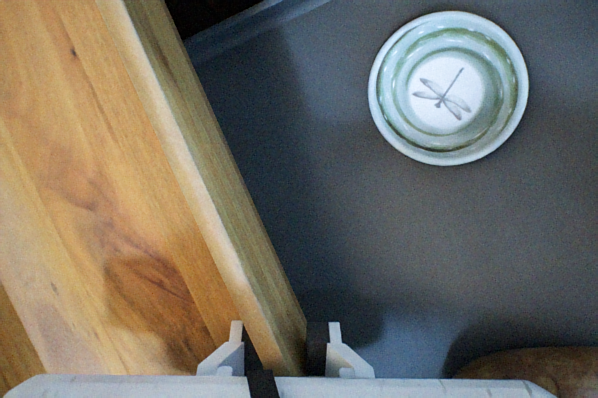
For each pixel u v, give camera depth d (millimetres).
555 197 399
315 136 434
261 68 446
